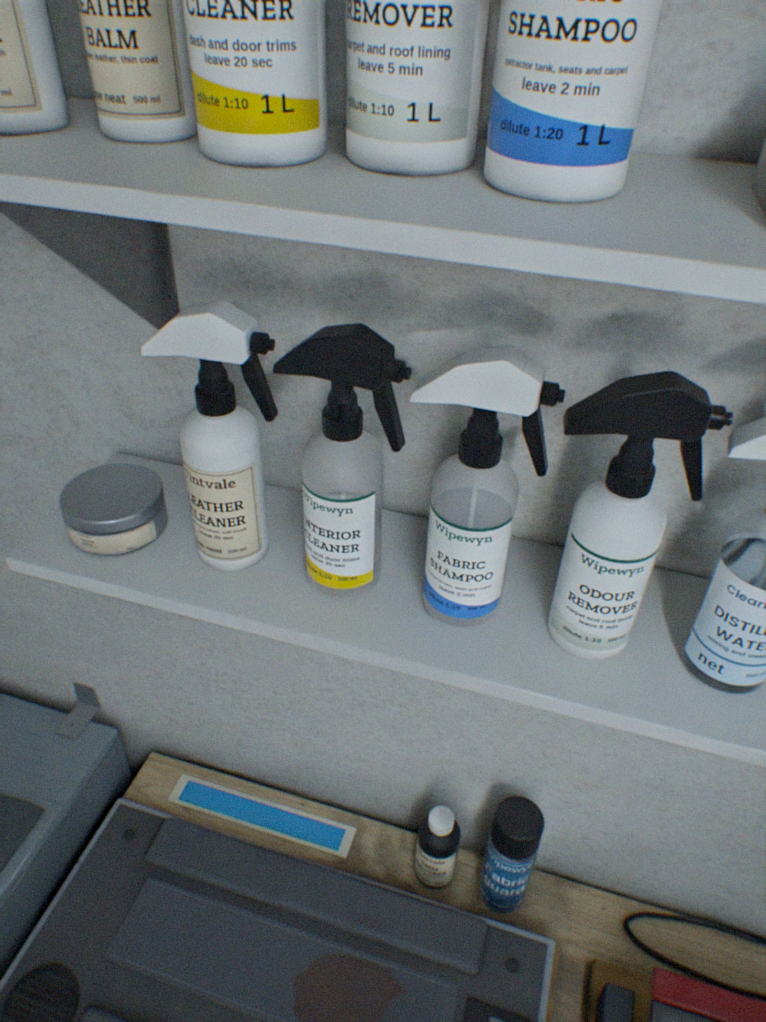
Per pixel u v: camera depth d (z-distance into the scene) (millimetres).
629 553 594
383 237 431
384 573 757
